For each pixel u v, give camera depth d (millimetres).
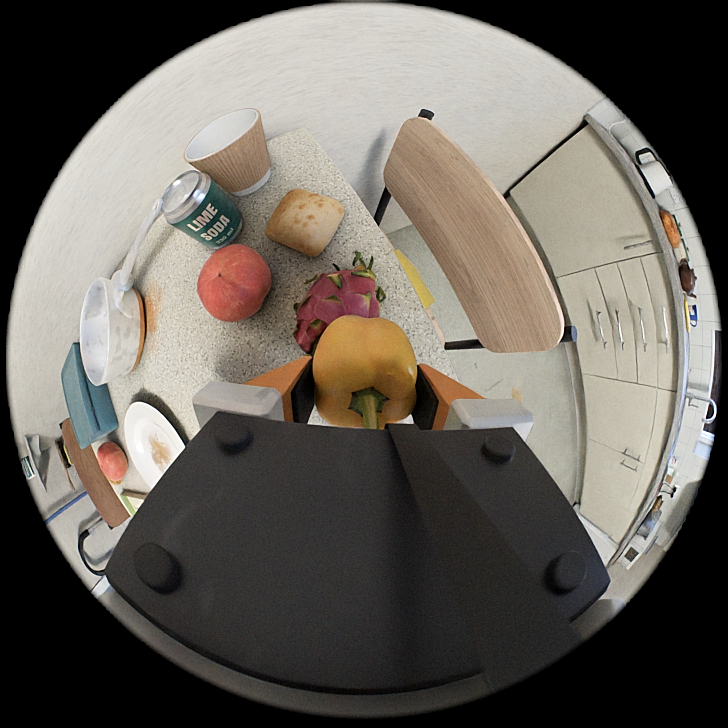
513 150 439
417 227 358
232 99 109
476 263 289
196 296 241
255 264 186
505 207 187
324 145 307
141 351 233
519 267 222
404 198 333
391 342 74
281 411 56
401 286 253
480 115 266
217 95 86
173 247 231
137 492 259
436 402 68
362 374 71
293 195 202
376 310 204
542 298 213
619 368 603
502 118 266
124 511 308
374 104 223
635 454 483
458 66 105
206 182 134
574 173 378
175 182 123
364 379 73
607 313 600
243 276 179
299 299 250
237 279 177
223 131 141
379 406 83
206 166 138
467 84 158
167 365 246
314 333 160
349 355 70
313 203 203
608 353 664
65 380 156
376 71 134
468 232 265
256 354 252
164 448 250
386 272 251
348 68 120
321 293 176
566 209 553
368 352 72
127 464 245
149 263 230
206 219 164
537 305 226
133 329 204
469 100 213
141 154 89
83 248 114
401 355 71
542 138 329
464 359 1022
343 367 69
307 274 248
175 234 229
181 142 129
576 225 553
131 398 245
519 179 706
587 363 845
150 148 94
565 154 344
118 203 127
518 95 149
